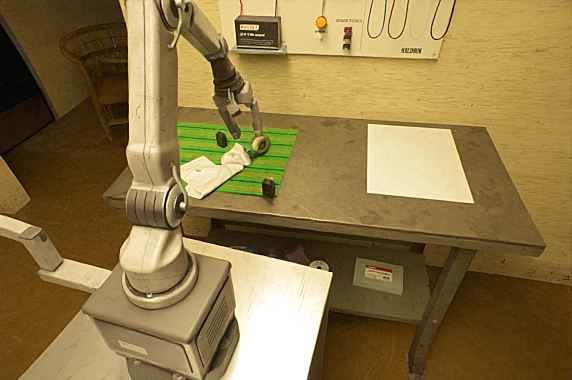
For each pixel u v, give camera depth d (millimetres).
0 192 2209
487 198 1063
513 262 1809
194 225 2070
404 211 1027
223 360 707
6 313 1778
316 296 863
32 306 1797
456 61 1265
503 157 1462
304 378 722
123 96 2711
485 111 1357
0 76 2741
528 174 1491
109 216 2269
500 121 1372
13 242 2121
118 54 3159
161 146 539
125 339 632
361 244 1923
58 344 790
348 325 1676
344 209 1038
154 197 556
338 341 1619
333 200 1069
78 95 3449
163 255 568
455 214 1015
